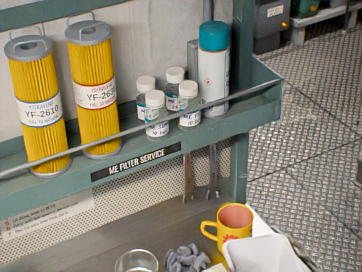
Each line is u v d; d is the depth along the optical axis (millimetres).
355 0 4267
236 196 1676
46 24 1230
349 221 2857
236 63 1465
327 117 3501
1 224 1391
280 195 3006
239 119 1374
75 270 1546
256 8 3864
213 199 1687
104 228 1549
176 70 1371
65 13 1221
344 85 3753
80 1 1223
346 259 2681
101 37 1153
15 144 1311
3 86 1251
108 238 1572
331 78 3820
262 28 3935
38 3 1186
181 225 1653
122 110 1397
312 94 3690
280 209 2930
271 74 1406
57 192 1235
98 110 1231
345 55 4030
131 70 1375
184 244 1599
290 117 3514
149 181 1540
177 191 1603
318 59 4005
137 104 1359
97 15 1272
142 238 1621
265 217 2892
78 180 1245
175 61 1420
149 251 1585
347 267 2647
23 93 1151
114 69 1353
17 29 1141
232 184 1670
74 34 1165
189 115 1331
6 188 1231
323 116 3510
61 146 1238
